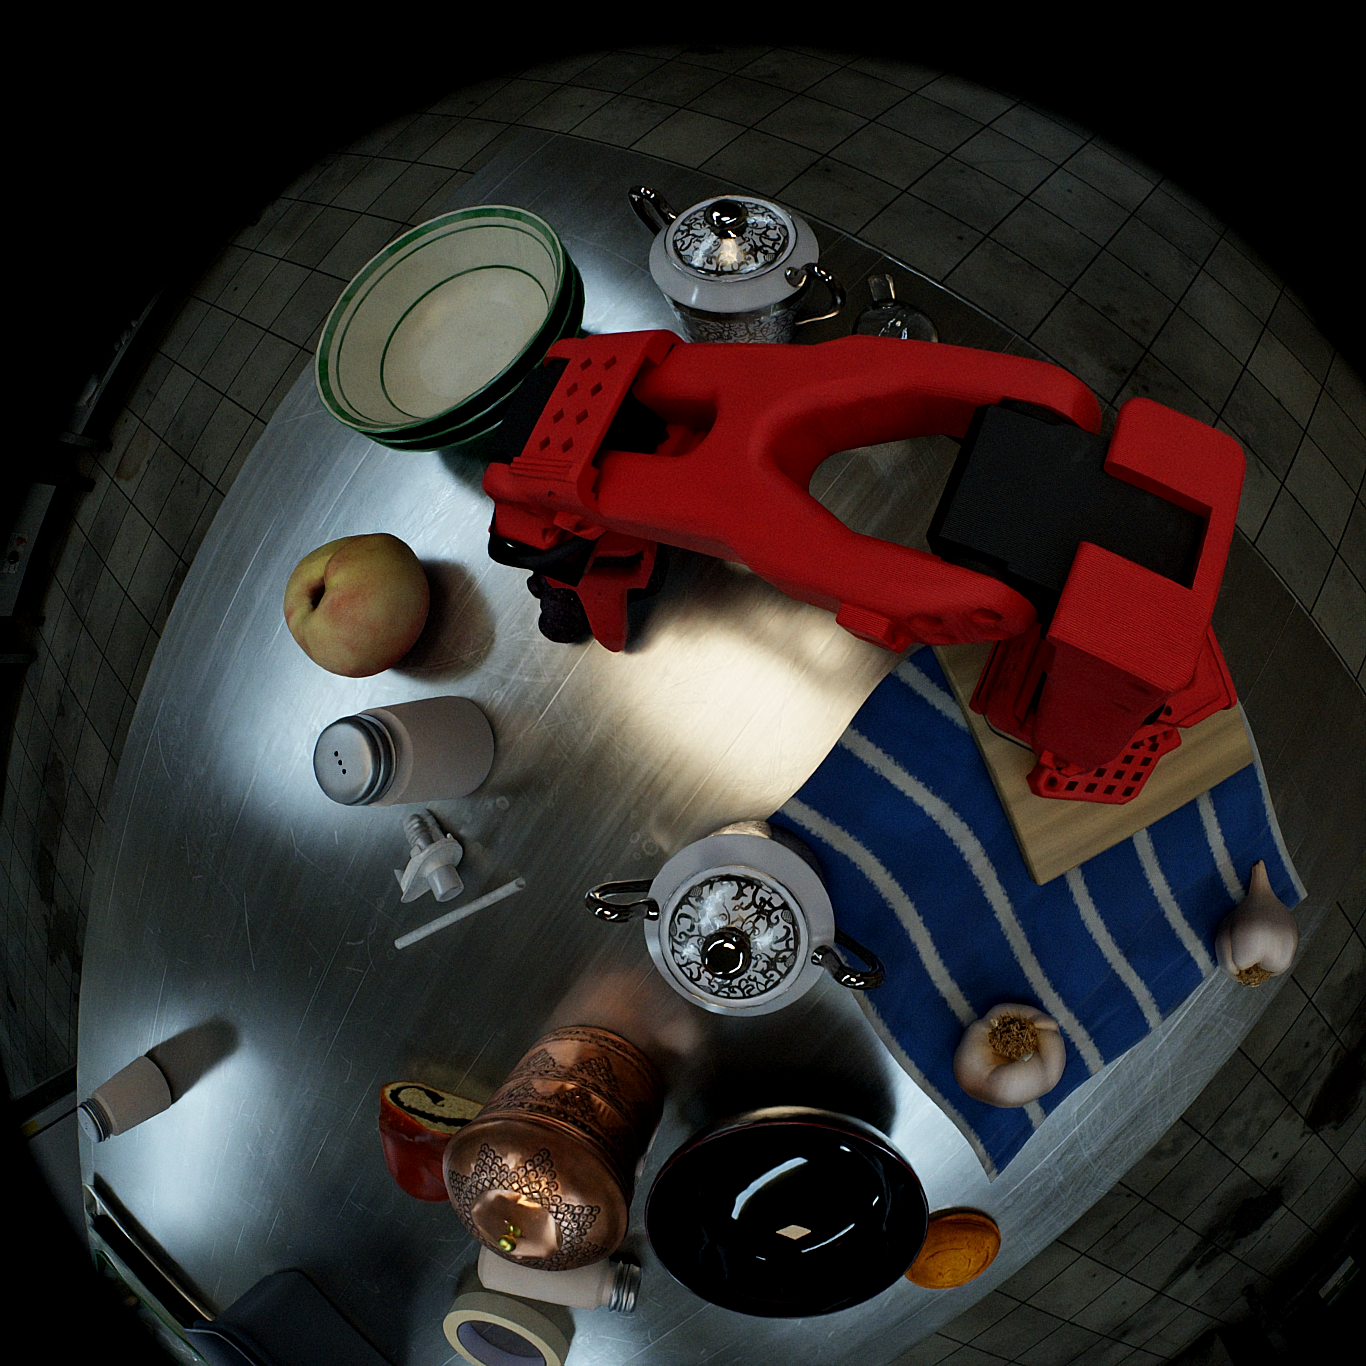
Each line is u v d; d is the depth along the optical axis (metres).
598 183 0.309
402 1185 0.372
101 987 0.452
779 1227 0.376
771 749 0.356
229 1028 0.429
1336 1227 1.192
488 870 0.382
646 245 0.316
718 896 0.286
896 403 0.120
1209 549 0.083
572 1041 0.367
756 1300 0.340
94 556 1.276
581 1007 0.388
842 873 0.360
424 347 0.299
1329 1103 1.147
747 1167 0.376
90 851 1.411
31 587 1.329
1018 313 0.994
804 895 0.291
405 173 1.033
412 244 0.247
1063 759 0.189
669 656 0.354
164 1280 0.532
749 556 0.129
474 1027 0.398
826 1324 0.411
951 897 0.356
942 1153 0.380
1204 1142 1.195
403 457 0.351
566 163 0.307
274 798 0.392
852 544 0.117
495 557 0.206
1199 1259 1.243
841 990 0.371
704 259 0.247
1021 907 0.353
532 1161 0.267
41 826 1.443
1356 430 0.903
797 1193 0.377
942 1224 0.378
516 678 0.364
